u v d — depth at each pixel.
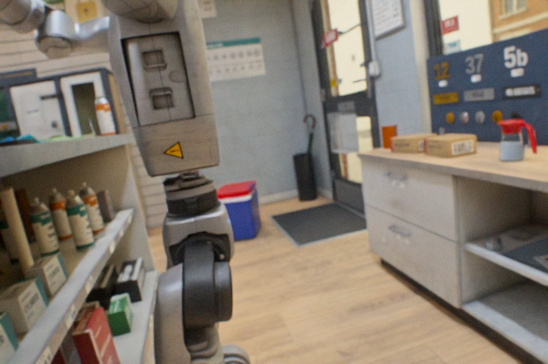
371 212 1.880
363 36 2.375
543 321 1.146
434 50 1.850
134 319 1.119
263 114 3.632
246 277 2.094
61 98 2.818
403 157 1.521
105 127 1.322
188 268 0.509
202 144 0.537
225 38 3.427
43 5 0.577
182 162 0.543
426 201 1.402
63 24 0.609
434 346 1.277
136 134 0.517
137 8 0.424
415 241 1.533
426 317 1.458
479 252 1.209
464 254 1.296
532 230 1.287
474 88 1.573
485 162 1.183
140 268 1.337
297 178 3.604
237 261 2.352
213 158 0.555
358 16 2.383
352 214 2.951
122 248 1.452
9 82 2.694
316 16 3.049
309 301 1.726
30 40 3.012
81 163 1.365
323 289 1.819
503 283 1.371
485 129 1.561
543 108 1.259
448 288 1.368
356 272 1.946
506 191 1.302
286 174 3.792
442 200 1.307
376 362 1.251
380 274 1.883
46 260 0.721
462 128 1.699
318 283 1.888
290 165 3.788
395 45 2.034
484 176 1.068
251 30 3.475
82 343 0.750
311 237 2.564
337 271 1.991
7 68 3.001
